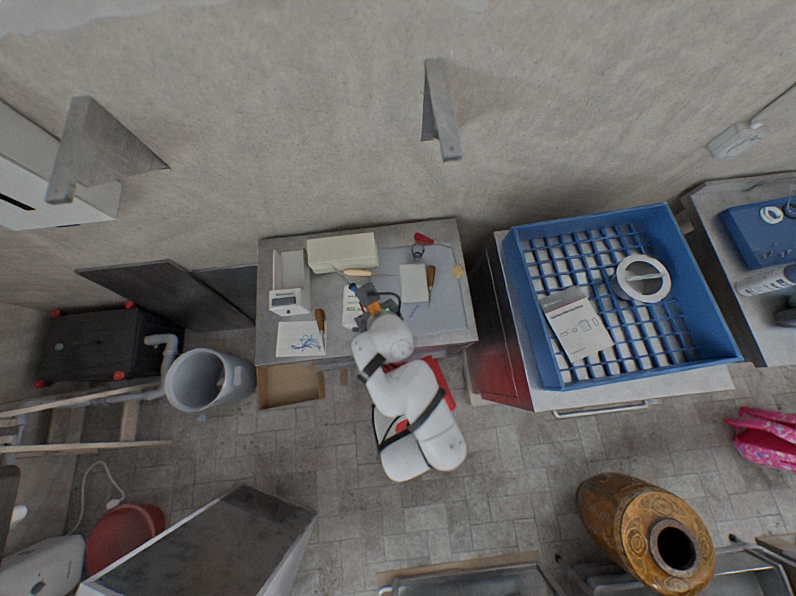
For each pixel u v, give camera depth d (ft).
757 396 5.557
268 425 5.626
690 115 2.532
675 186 3.606
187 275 4.259
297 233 3.689
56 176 1.662
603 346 2.737
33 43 1.550
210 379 5.647
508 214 3.813
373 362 1.678
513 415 5.569
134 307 5.142
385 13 1.593
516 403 3.078
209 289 4.719
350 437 5.531
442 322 3.270
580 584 4.229
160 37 1.585
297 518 4.762
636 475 5.241
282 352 3.221
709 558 3.670
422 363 1.760
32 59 1.617
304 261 3.317
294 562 4.383
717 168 3.337
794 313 3.036
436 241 3.553
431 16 1.630
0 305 4.721
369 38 1.700
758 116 2.575
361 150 2.502
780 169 3.500
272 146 2.360
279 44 1.679
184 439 5.593
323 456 5.452
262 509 4.801
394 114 2.201
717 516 5.039
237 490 4.963
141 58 1.670
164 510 5.269
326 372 5.878
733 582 4.345
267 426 5.622
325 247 3.205
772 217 3.522
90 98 1.830
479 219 3.855
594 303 2.908
